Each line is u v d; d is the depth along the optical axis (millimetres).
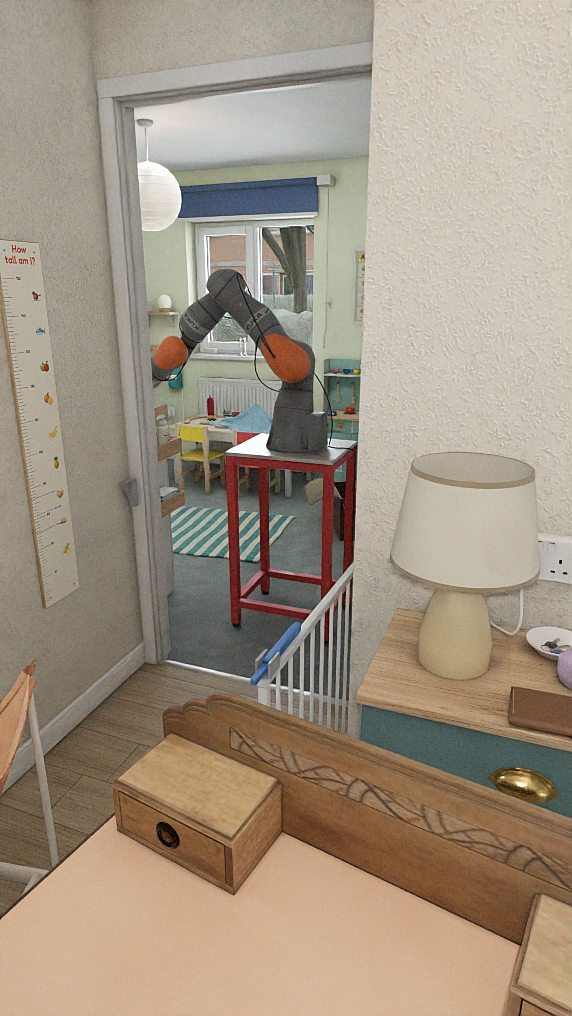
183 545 3879
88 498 2216
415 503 1037
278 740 848
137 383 2286
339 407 5139
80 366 2096
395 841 792
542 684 1108
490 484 965
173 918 772
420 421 1258
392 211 1160
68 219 1965
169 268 5339
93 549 2276
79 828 1847
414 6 1052
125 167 2081
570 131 1027
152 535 2501
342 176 4627
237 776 874
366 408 1290
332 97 3132
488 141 1072
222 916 774
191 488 5029
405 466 1297
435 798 742
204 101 3192
